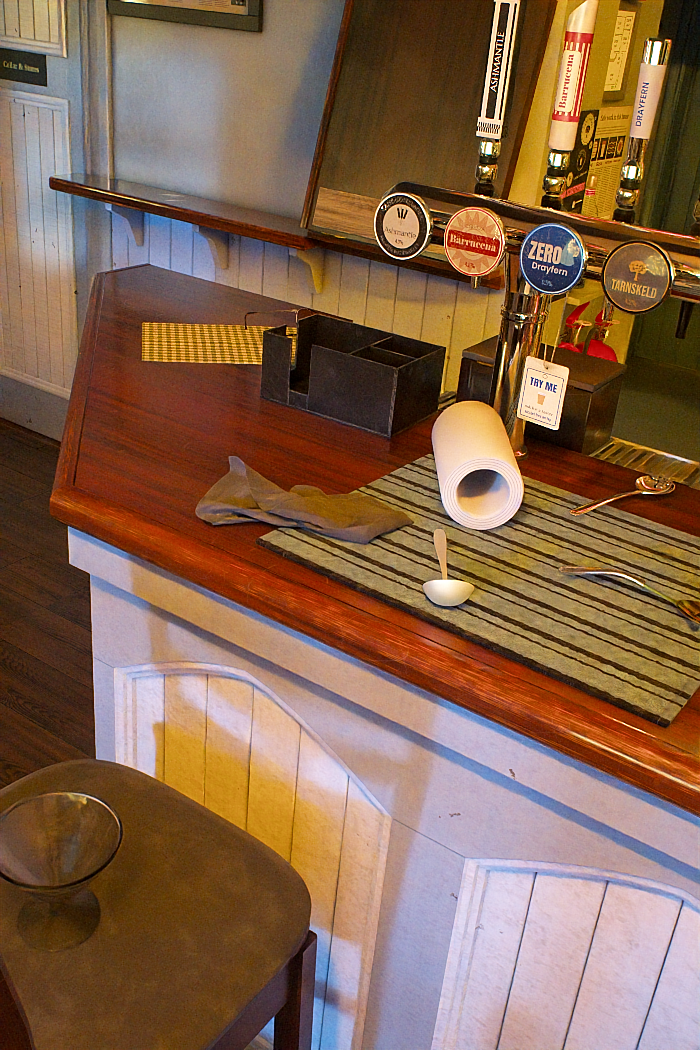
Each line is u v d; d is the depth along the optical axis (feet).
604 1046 3.797
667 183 17.599
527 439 5.187
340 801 4.174
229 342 6.139
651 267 4.010
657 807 3.152
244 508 4.106
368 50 8.613
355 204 8.783
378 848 4.101
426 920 4.030
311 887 4.463
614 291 4.124
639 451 5.408
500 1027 4.086
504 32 4.737
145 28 10.276
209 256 10.730
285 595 3.695
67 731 8.368
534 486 4.646
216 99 10.074
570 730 3.168
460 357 9.440
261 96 9.771
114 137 10.979
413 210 4.511
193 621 4.103
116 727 4.803
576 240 4.143
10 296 13.005
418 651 3.436
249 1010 3.532
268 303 7.011
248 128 9.974
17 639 9.447
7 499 11.890
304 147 9.688
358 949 4.421
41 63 11.392
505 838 3.656
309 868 4.428
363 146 8.730
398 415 5.034
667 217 17.943
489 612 3.646
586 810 3.309
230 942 3.459
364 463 4.750
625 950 3.591
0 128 12.107
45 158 11.851
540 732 3.227
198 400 5.283
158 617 4.352
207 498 4.278
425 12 8.311
